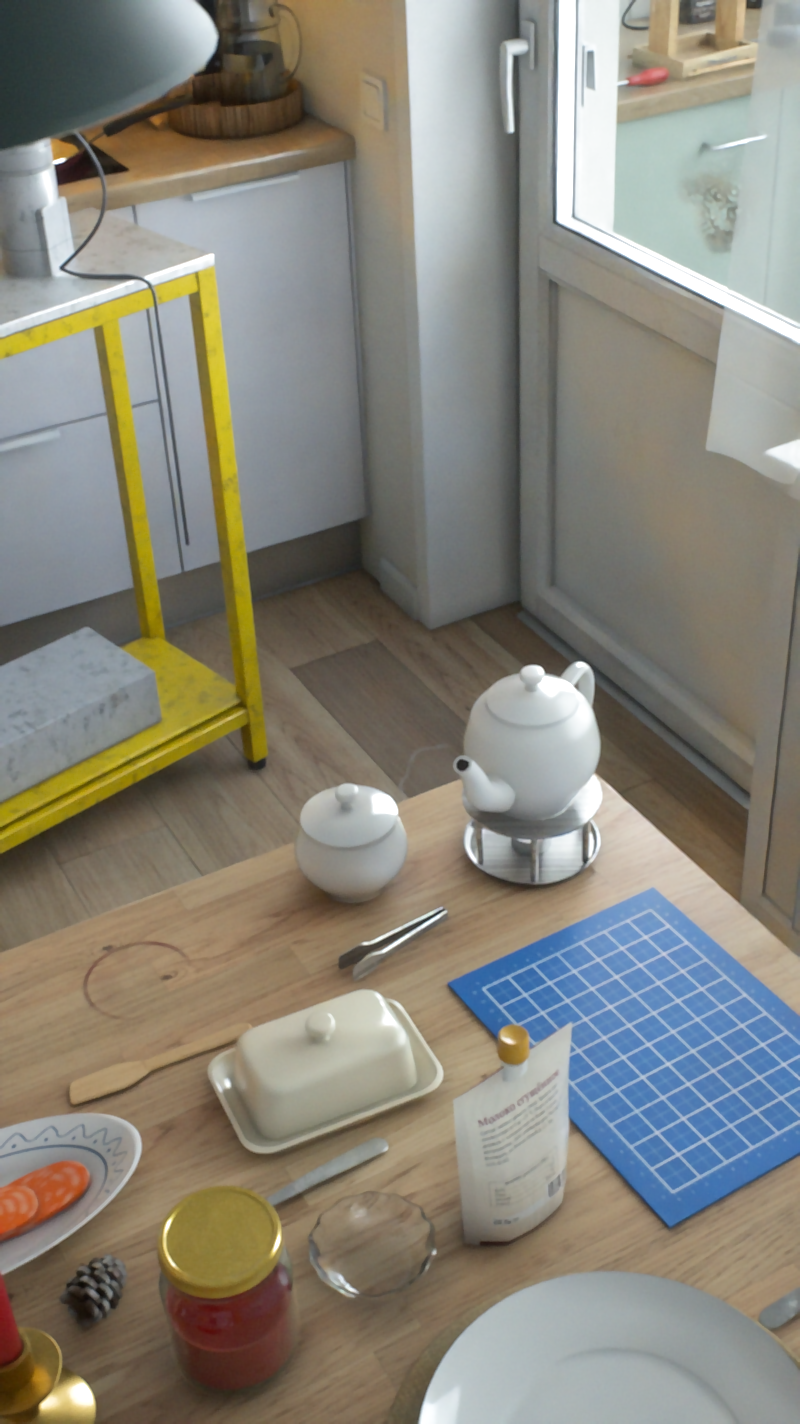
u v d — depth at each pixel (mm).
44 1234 1236
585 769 1480
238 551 2696
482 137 2811
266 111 2939
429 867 1564
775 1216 1230
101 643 2836
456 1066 1362
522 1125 1173
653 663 3004
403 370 3049
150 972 1466
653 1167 1266
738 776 2823
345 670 3193
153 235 2501
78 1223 1215
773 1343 1114
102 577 3145
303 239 3003
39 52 586
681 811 2805
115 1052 1390
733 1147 1279
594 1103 1320
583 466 3005
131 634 3306
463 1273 1201
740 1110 1308
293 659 3231
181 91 3062
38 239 2353
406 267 2904
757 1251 1206
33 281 2367
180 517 3163
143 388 2994
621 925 1484
